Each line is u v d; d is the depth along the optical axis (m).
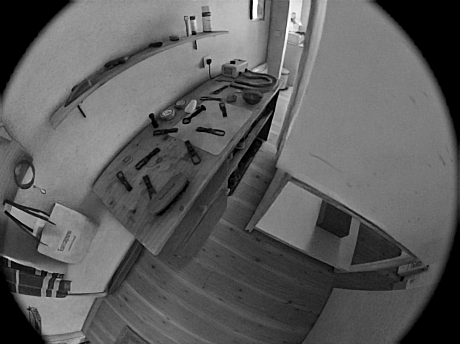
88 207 0.589
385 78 0.084
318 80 0.160
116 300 0.857
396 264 0.340
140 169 0.593
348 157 0.235
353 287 0.834
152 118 0.661
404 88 0.065
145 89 0.607
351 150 0.219
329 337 0.477
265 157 1.521
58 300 0.381
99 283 0.779
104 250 0.783
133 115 0.634
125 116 0.594
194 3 0.410
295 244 0.896
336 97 0.167
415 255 0.206
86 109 0.392
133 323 0.766
